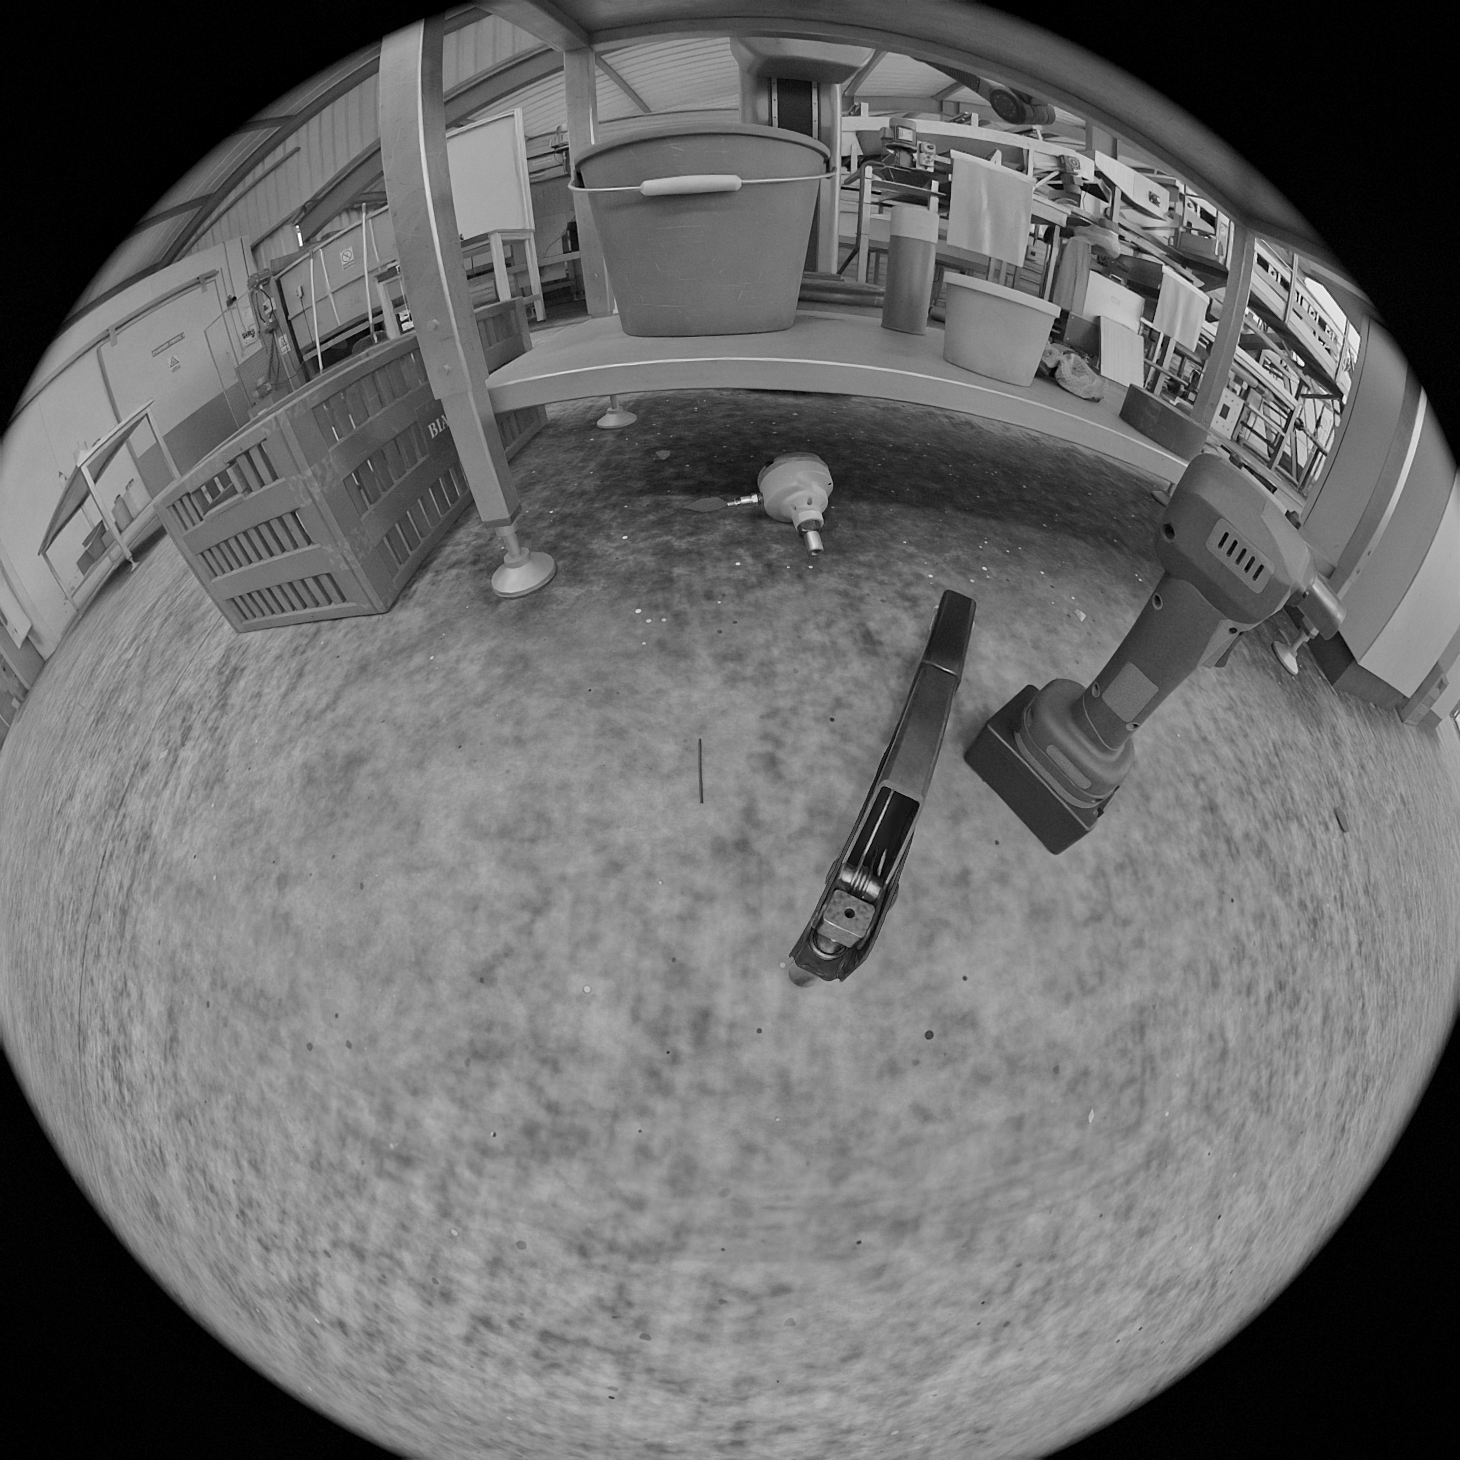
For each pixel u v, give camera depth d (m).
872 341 0.397
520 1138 0.214
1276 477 2.143
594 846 0.326
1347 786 0.297
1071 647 0.429
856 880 0.220
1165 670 0.184
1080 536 0.566
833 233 0.694
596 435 0.741
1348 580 0.247
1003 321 0.280
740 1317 0.142
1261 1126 0.124
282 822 0.331
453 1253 0.154
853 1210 0.187
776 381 0.333
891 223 0.344
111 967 0.194
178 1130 0.124
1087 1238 0.135
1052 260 1.587
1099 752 0.251
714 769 0.358
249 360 2.005
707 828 0.333
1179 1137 0.160
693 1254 0.173
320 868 0.309
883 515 0.557
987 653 0.421
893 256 0.382
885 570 0.490
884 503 0.576
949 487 0.616
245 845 0.315
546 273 2.250
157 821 0.321
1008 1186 0.180
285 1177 0.151
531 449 0.730
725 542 0.520
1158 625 0.177
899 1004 0.261
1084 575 0.507
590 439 0.731
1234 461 0.409
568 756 0.367
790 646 0.426
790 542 0.518
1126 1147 0.172
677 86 2.316
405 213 0.141
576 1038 0.254
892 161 1.489
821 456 0.659
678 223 0.267
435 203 0.146
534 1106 0.227
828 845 0.323
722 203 0.247
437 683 0.416
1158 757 0.350
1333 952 0.186
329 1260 0.114
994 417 0.328
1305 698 0.396
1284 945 0.219
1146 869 0.292
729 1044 0.253
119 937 0.222
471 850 0.323
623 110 2.897
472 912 0.297
